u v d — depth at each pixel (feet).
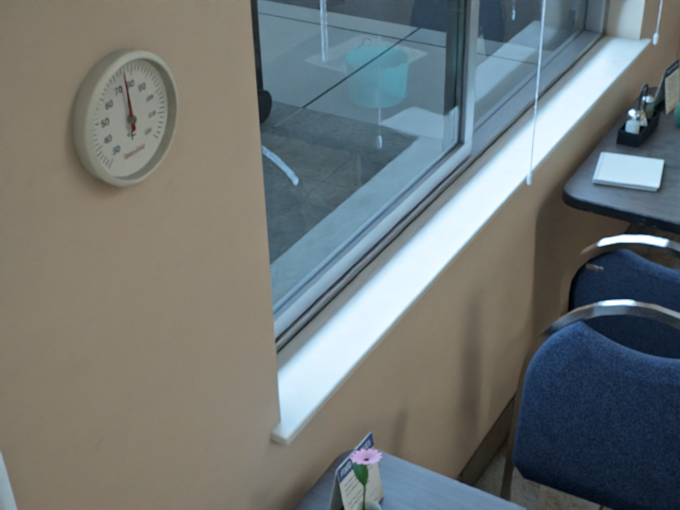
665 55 10.922
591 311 5.929
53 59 3.231
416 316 6.575
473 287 7.413
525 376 6.239
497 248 7.659
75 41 3.294
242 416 4.918
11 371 3.440
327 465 5.963
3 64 3.060
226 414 4.779
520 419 6.303
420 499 5.325
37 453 3.670
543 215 8.494
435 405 7.371
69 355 3.681
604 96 9.185
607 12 9.771
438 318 6.943
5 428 3.489
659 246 6.343
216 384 4.628
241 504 5.150
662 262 11.638
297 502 5.734
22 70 3.131
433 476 5.464
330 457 5.970
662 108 9.345
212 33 3.912
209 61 3.943
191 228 4.133
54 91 3.271
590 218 9.936
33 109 3.213
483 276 7.545
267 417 5.146
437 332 6.999
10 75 3.095
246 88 4.211
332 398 5.774
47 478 3.757
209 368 4.539
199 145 4.031
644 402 5.837
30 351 3.496
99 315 3.769
